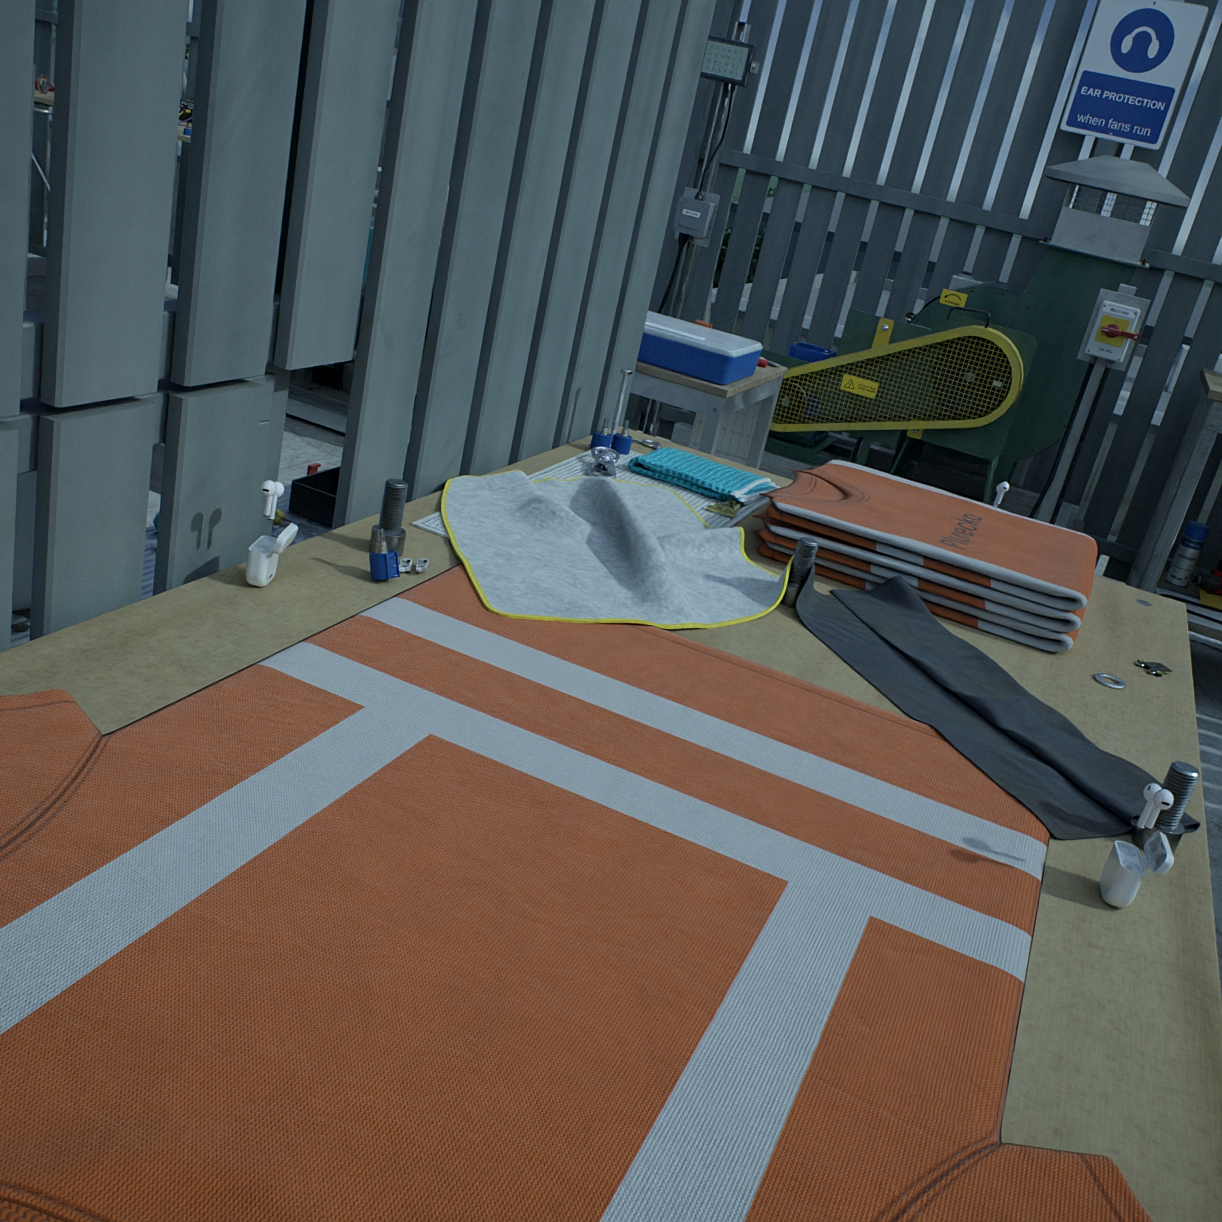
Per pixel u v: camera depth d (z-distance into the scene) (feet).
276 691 2.682
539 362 4.765
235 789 2.309
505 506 4.163
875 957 2.251
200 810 2.225
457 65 3.573
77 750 2.315
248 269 3.027
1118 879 2.580
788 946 2.225
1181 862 2.879
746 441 8.422
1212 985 2.430
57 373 2.592
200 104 2.745
